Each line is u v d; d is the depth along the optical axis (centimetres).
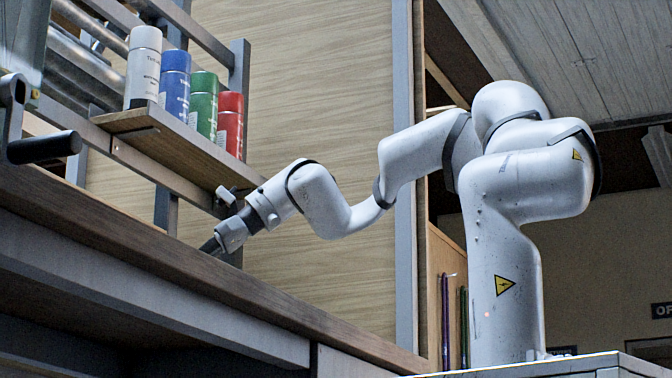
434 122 173.8
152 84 203.4
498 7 534.4
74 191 114.4
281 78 264.8
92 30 221.7
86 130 194.6
